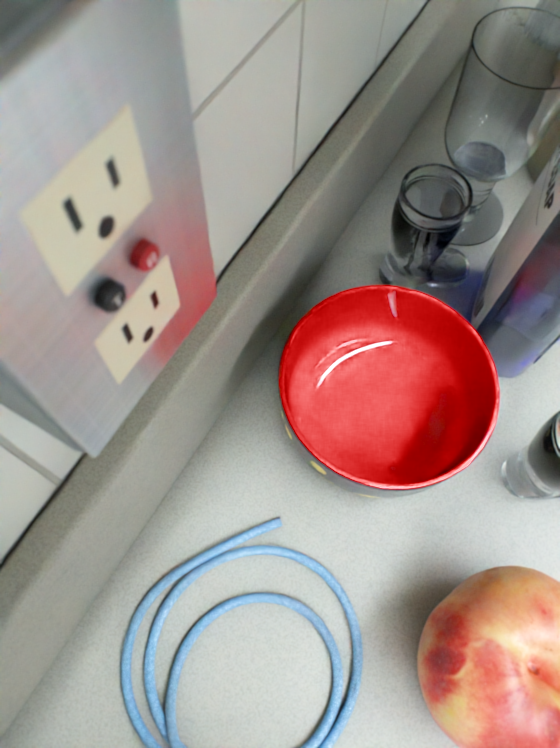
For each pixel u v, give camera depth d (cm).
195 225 16.5
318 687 32.5
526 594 28.0
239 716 31.7
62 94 9.7
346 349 39.7
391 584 34.9
